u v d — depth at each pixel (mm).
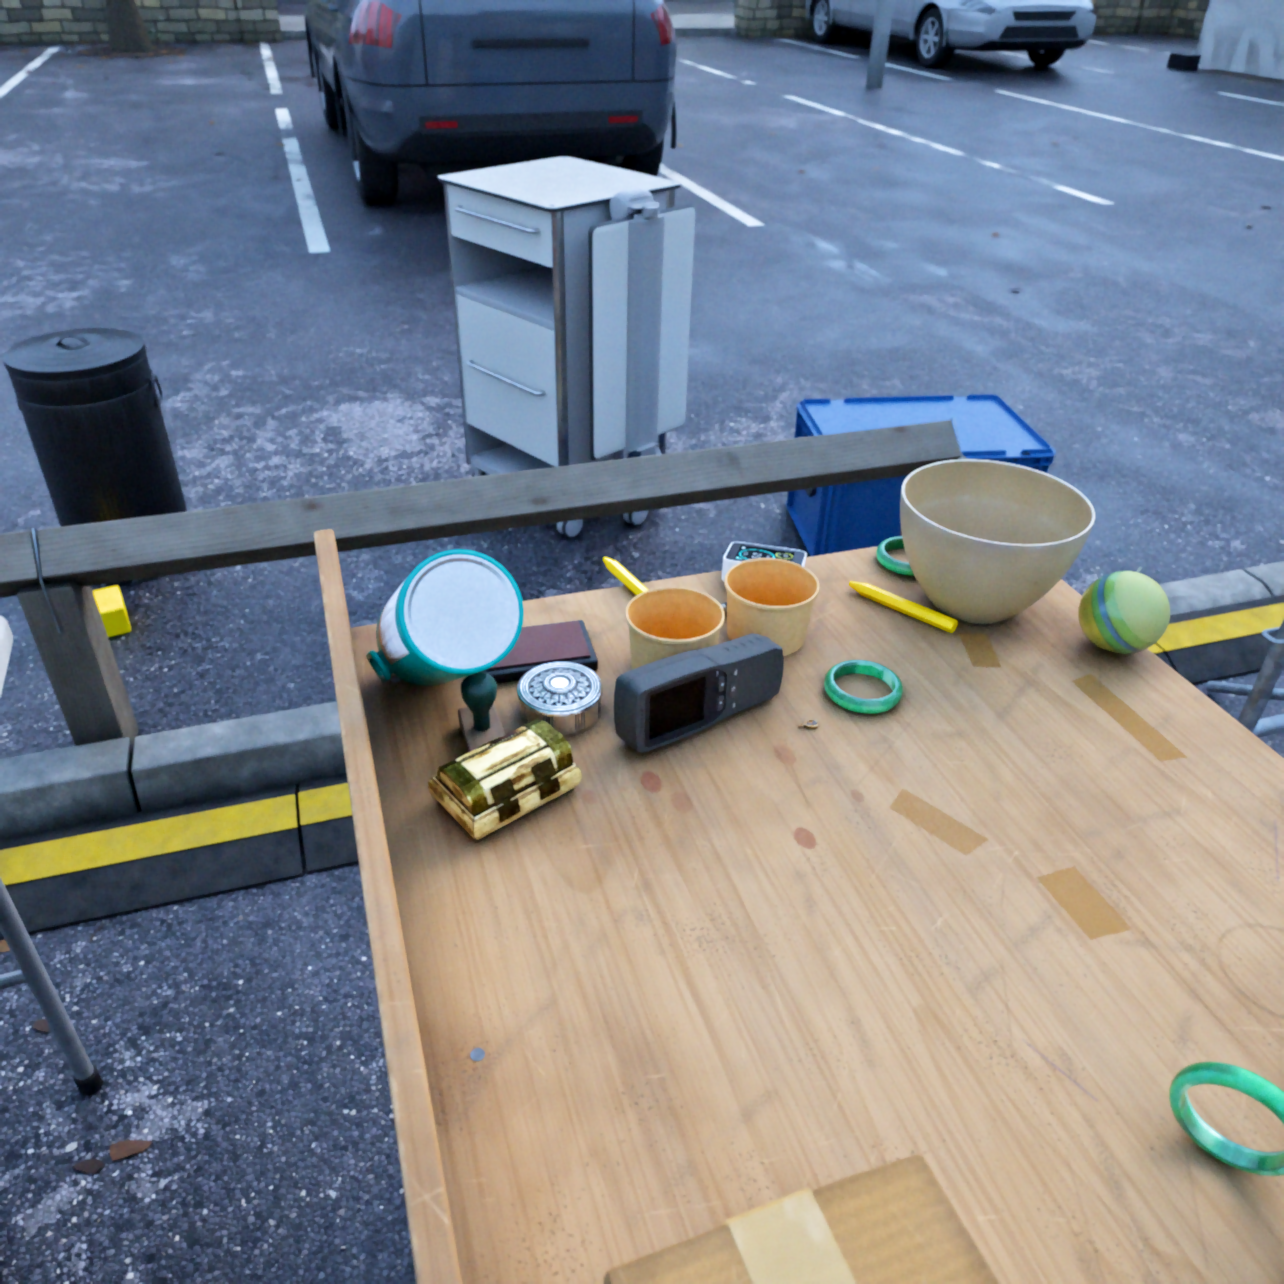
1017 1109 615
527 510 2043
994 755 877
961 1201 570
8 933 1300
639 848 782
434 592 736
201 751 1969
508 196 2422
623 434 2690
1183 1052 648
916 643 1011
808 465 2207
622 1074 629
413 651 729
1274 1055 648
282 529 1926
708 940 712
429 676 799
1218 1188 579
